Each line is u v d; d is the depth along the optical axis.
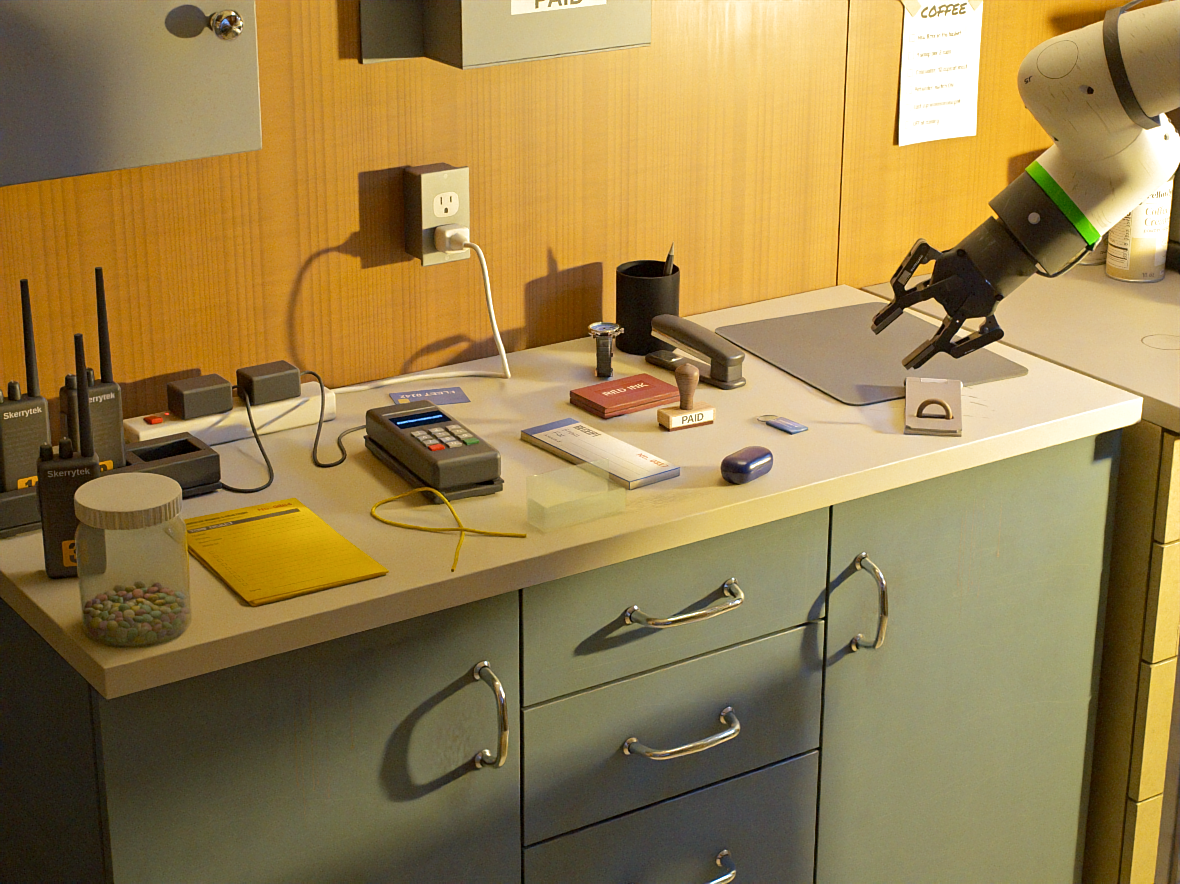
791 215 3.065
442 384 2.757
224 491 2.436
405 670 2.266
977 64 3.166
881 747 2.689
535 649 2.351
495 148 2.772
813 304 3.062
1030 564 2.740
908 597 2.639
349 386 2.748
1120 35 2.217
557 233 2.861
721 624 2.486
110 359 2.354
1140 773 2.901
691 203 2.965
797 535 2.511
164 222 2.558
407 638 2.256
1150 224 3.164
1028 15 3.197
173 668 2.086
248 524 2.337
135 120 2.403
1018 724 2.816
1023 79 2.266
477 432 2.605
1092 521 2.780
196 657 2.097
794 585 2.531
